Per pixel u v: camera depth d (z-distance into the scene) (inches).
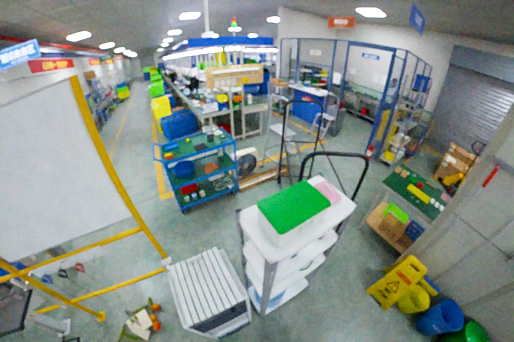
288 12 159.83
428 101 137.07
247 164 108.55
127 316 47.49
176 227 82.68
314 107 171.60
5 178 15.19
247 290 58.44
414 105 87.68
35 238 22.22
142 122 202.65
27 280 22.54
